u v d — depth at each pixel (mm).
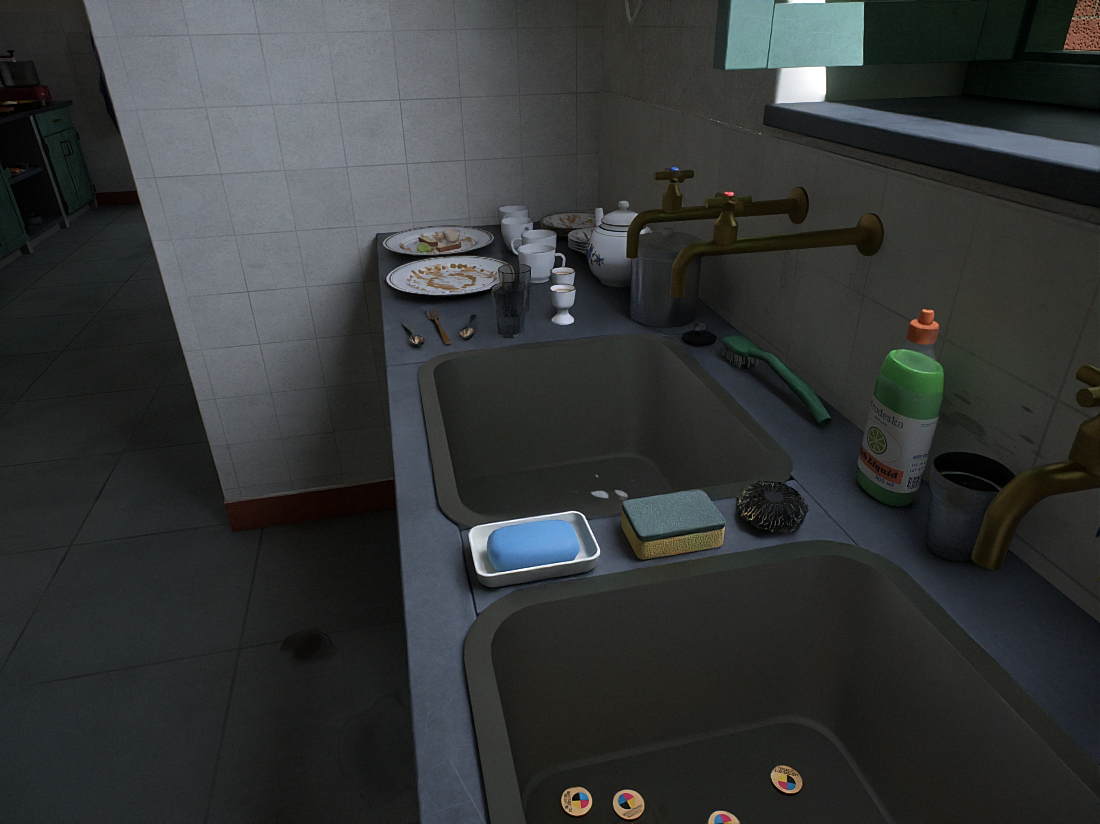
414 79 1765
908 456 772
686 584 709
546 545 714
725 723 811
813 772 768
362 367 2082
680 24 1368
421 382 1100
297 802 1447
